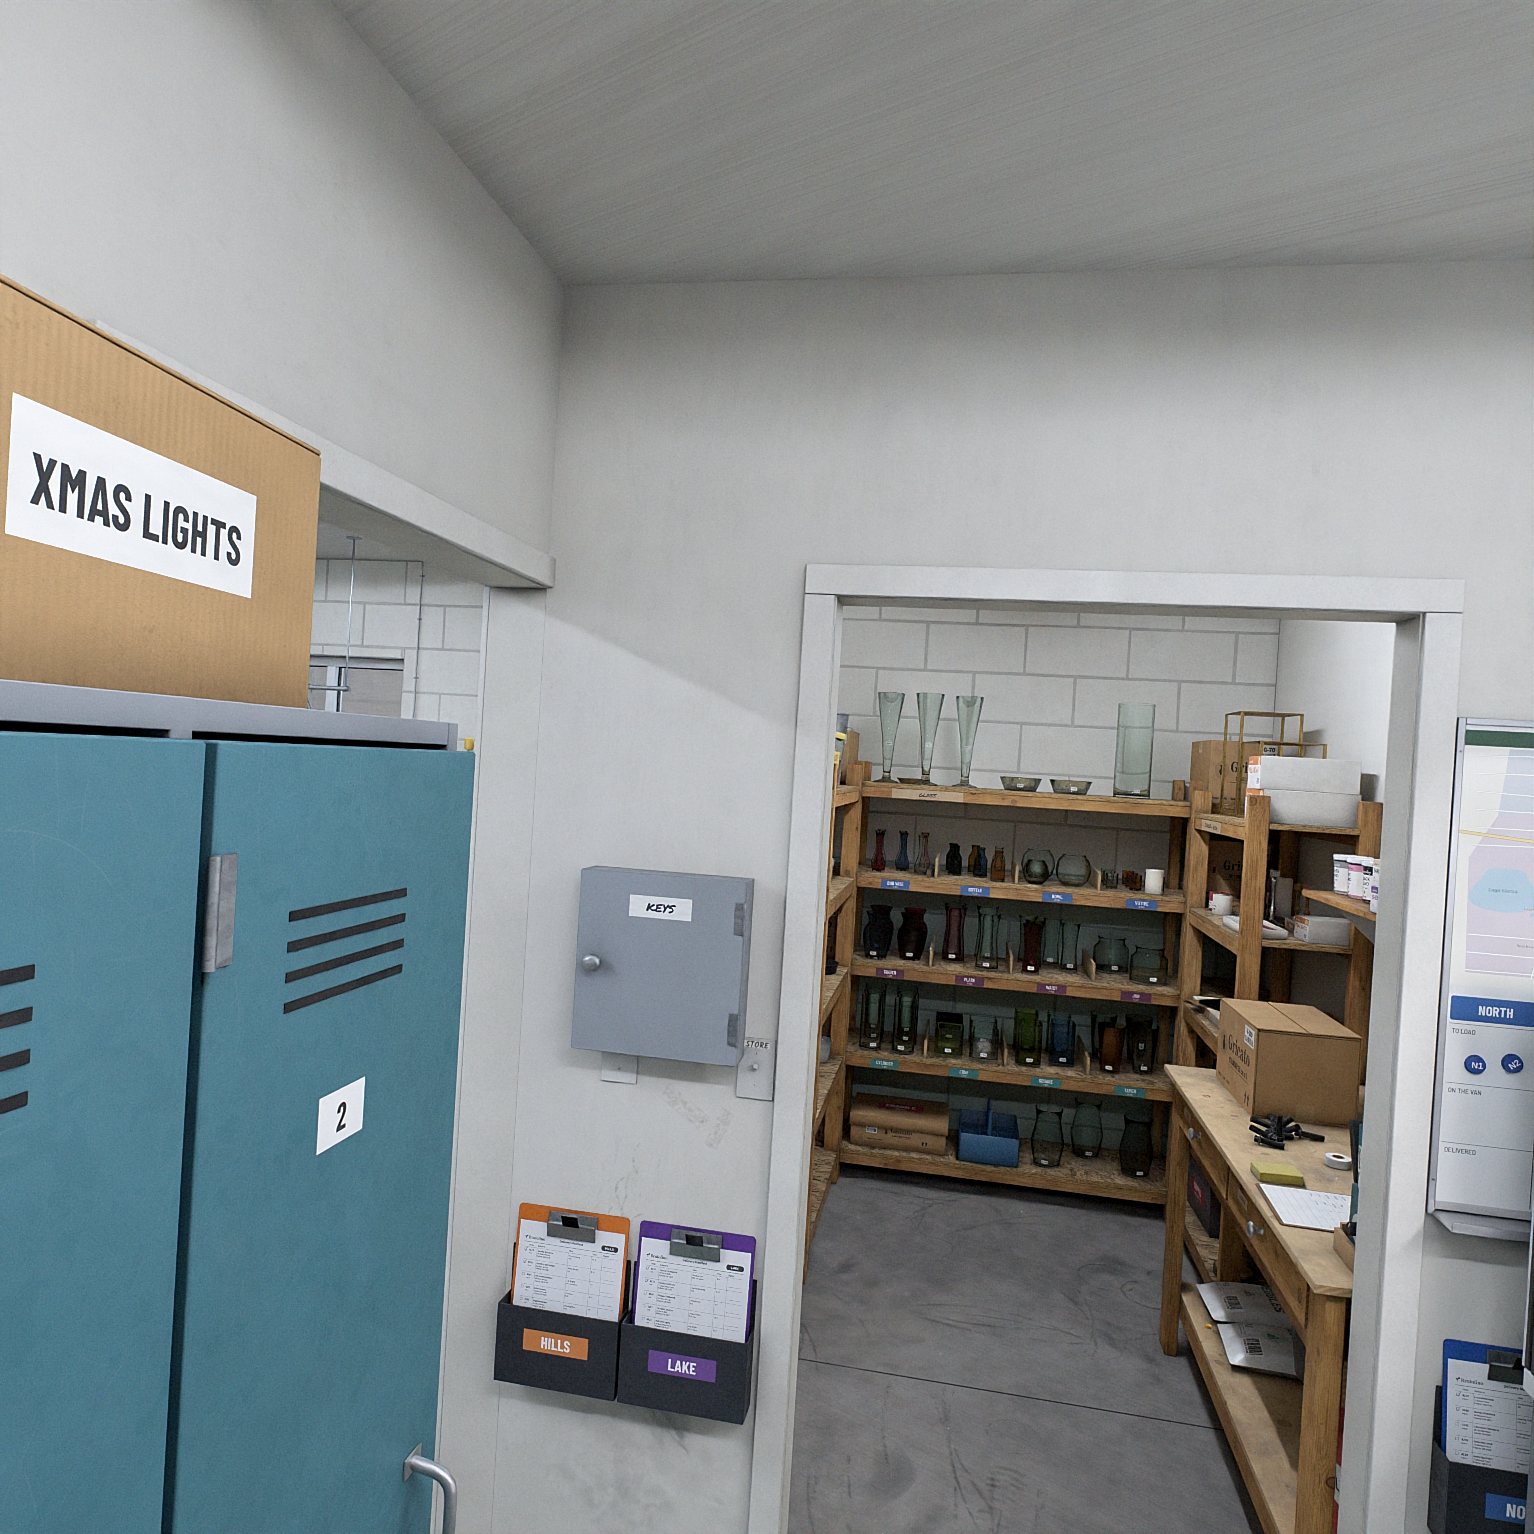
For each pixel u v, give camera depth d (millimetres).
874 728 4891
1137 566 1858
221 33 1125
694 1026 1925
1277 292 1817
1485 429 1755
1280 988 4113
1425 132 1430
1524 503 1744
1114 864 4688
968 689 4812
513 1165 2073
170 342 1081
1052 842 4737
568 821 2056
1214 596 1819
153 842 504
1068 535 1881
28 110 908
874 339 1948
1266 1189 2358
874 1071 4882
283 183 1237
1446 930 1748
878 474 1945
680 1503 2006
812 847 1949
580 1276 2029
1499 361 1752
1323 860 3836
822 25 1293
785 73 1387
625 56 1372
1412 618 1804
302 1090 632
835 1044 4440
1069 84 1375
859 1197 4320
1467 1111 1744
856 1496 2550
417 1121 773
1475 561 1757
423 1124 782
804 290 1973
